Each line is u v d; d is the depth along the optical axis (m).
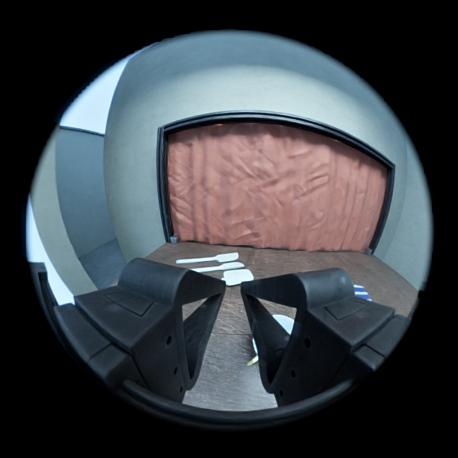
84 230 1.229
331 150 0.291
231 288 0.284
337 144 0.274
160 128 0.317
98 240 1.604
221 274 0.339
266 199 0.425
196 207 0.485
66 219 0.786
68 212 0.817
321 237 0.445
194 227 0.536
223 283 0.075
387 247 0.452
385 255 0.482
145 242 0.674
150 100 0.294
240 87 0.271
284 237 0.492
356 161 0.267
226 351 0.129
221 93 0.294
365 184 0.291
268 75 0.212
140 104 0.298
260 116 0.263
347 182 0.320
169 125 0.307
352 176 0.305
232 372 0.093
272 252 0.470
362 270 0.272
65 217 0.759
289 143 0.325
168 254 0.428
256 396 0.051
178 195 0.473
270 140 0.332
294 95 0.251
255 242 0.515
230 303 0.237
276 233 0.480
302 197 0.393
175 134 0.362
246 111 0.261
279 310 0.209
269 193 0.414
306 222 0.441
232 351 0.129
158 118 0.355
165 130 0.316
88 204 1.275
